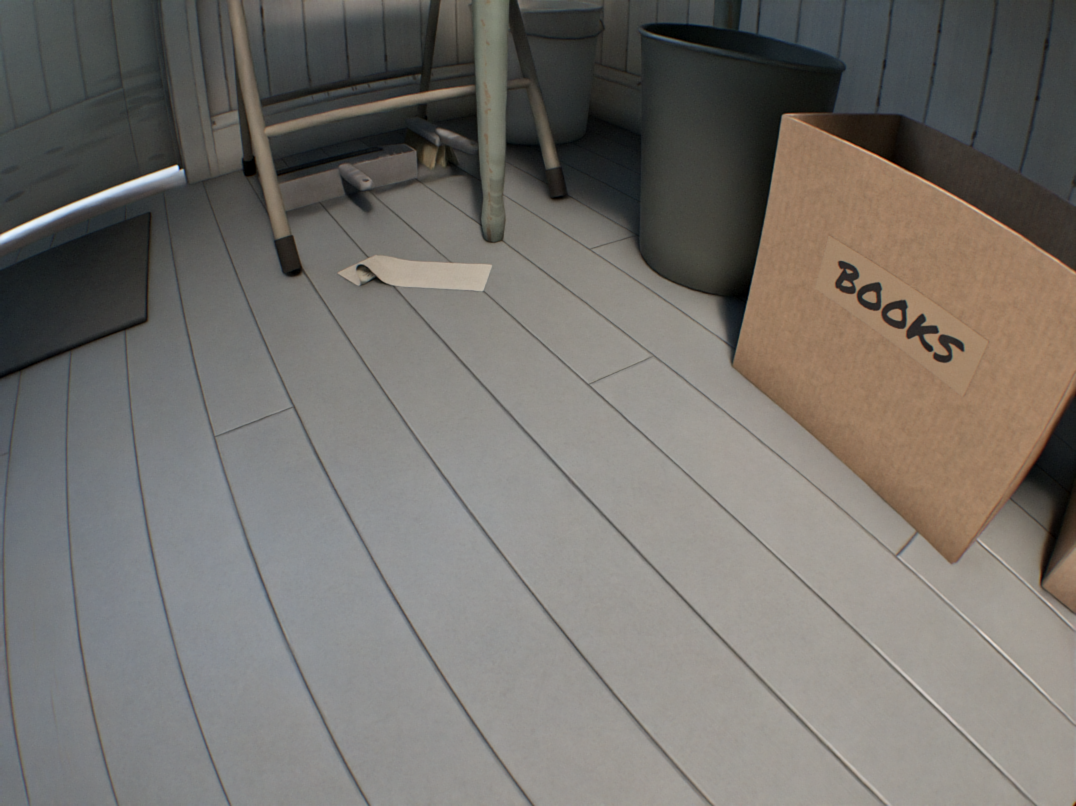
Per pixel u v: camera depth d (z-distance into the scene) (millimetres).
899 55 685
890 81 718
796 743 309
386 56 1150
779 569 419
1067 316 274
